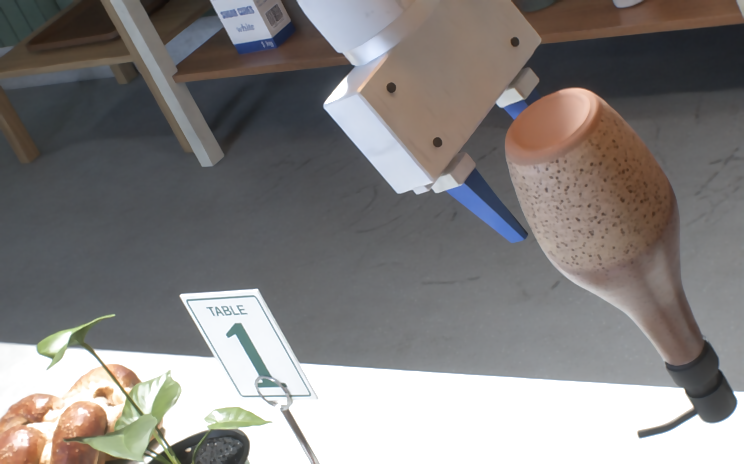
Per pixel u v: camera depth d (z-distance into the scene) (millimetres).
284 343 1276
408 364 3305
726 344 2891
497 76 1175
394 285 3595
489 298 3375
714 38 3890
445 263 3576
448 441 1519
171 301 4019
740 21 3312
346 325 3544
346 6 1120
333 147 4348
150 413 1503
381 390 1642
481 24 1175
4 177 5314
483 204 1167
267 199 4262
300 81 4847
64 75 5836
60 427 1716
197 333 3820
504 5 1189
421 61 1143
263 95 4886
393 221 3847
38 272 4539
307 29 4352
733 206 3250
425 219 3785
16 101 5937
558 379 3032
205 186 4514
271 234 4080
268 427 1678
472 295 3415
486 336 3262
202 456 1500
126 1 4444
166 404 1493
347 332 3518
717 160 3422
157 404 1505
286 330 3644
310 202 4132
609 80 3953
